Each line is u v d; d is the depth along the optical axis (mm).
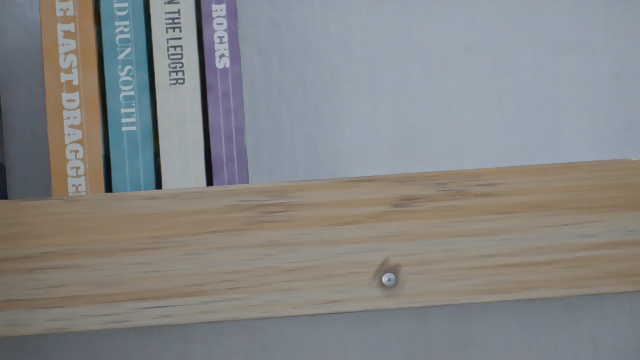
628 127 890
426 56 884
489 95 886
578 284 703
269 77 880
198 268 694
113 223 691
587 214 703
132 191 745
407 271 698
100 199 691
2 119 872
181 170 738
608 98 890
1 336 690
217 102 742
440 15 884
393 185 698
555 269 702
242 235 695
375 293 698
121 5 744
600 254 703
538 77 888
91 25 739
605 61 889
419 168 884
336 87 882
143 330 877
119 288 692
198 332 878
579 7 889
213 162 743
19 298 690
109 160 772
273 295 695
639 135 891
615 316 891
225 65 743
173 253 693
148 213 692
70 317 691
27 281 690
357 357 883
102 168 740
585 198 703
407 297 699
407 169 884
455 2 885
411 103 884
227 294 694
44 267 690
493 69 886
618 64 890
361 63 882
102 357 876
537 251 702
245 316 695
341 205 697
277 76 880
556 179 702
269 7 879
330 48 881
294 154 881
